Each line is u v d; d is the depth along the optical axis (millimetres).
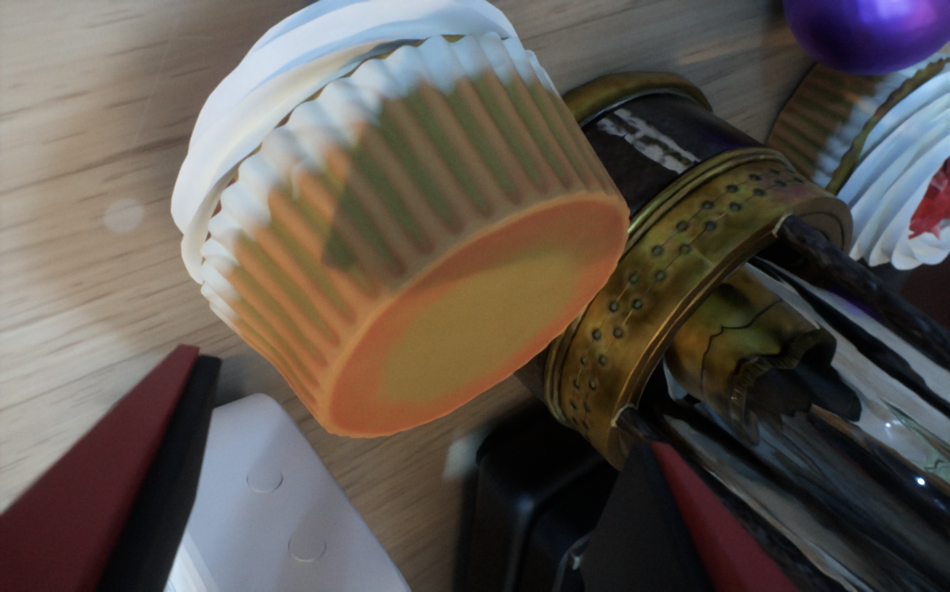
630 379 166
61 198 129
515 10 164
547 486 242
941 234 255
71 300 141
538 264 118
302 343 109
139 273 146
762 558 63
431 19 117
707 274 159
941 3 182
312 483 151
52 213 130
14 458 154
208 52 130
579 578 294
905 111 228
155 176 137
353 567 139
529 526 247
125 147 131
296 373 113
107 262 141
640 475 74
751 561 62
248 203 108
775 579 60
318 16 114
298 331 110
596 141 181
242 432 157
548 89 121
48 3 112
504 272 113
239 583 133
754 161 178
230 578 134
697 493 70
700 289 161
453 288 109
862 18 186
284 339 113
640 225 168
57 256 135
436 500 267
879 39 188
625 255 169
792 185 172
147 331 155
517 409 264
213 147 113
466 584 299
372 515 247
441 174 103
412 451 239
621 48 190
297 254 107
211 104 114
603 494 243
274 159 106
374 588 137
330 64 110
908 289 418
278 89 109
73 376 151
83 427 159
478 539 272
